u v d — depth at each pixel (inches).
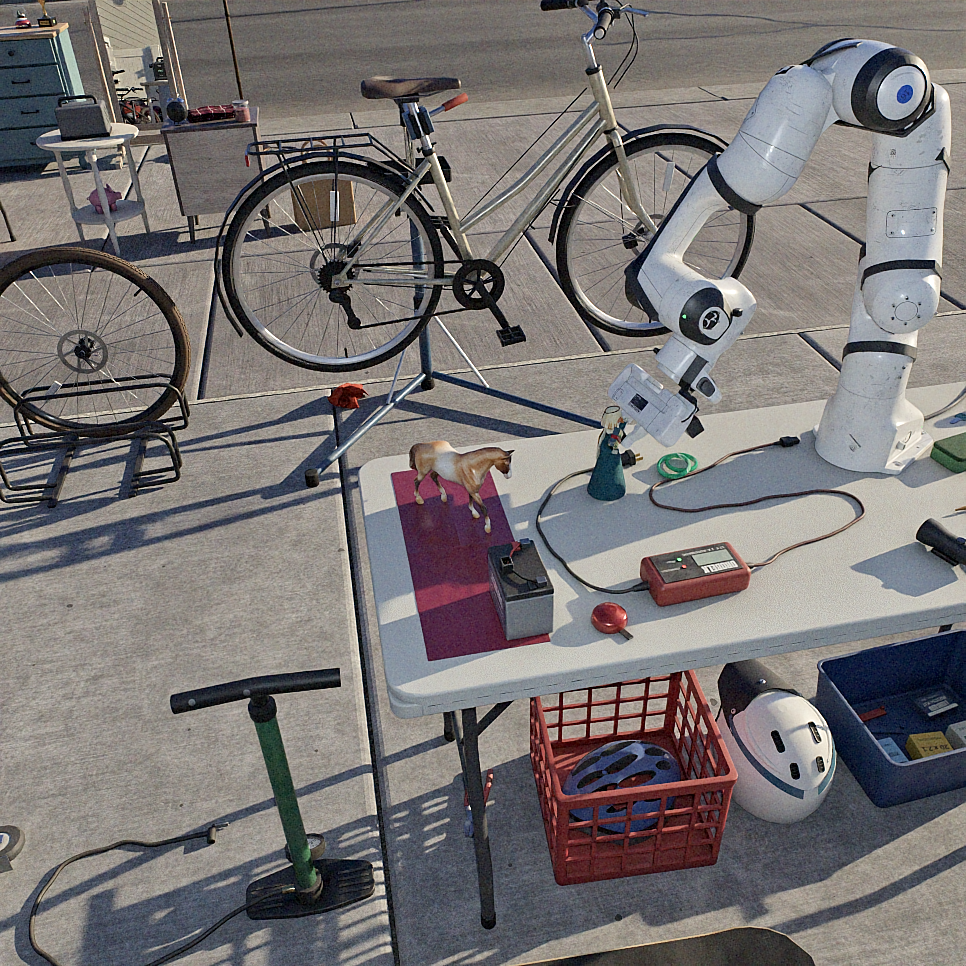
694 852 70.15
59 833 73.62
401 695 47.13
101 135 175.48
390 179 104.35
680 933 65.28
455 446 120.81
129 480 116.38
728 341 57.25
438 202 208.12
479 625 50.89
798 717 69.93
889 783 70.74
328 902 67.48
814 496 60.16
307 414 129.07
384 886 69.36
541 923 66.22
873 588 52.50
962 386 71.82
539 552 56.16
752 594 52.39
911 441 64.06
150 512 110.41
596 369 137.80
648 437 66.88
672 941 61.30
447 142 252.85
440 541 57.31
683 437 66.74
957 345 140.95
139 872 70.53
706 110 275.72
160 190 222.98
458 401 130.88
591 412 127.16
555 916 66.63
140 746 80.78
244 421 127.97
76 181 232.09
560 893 68.11
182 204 183.98
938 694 81.66
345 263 107.98
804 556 55.07
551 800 66.34
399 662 48.77
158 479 116.37
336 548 103.49
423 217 107.37
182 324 118.93
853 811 73.14
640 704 83.11
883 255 53.83
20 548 105.22
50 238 195.80
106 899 68.73
